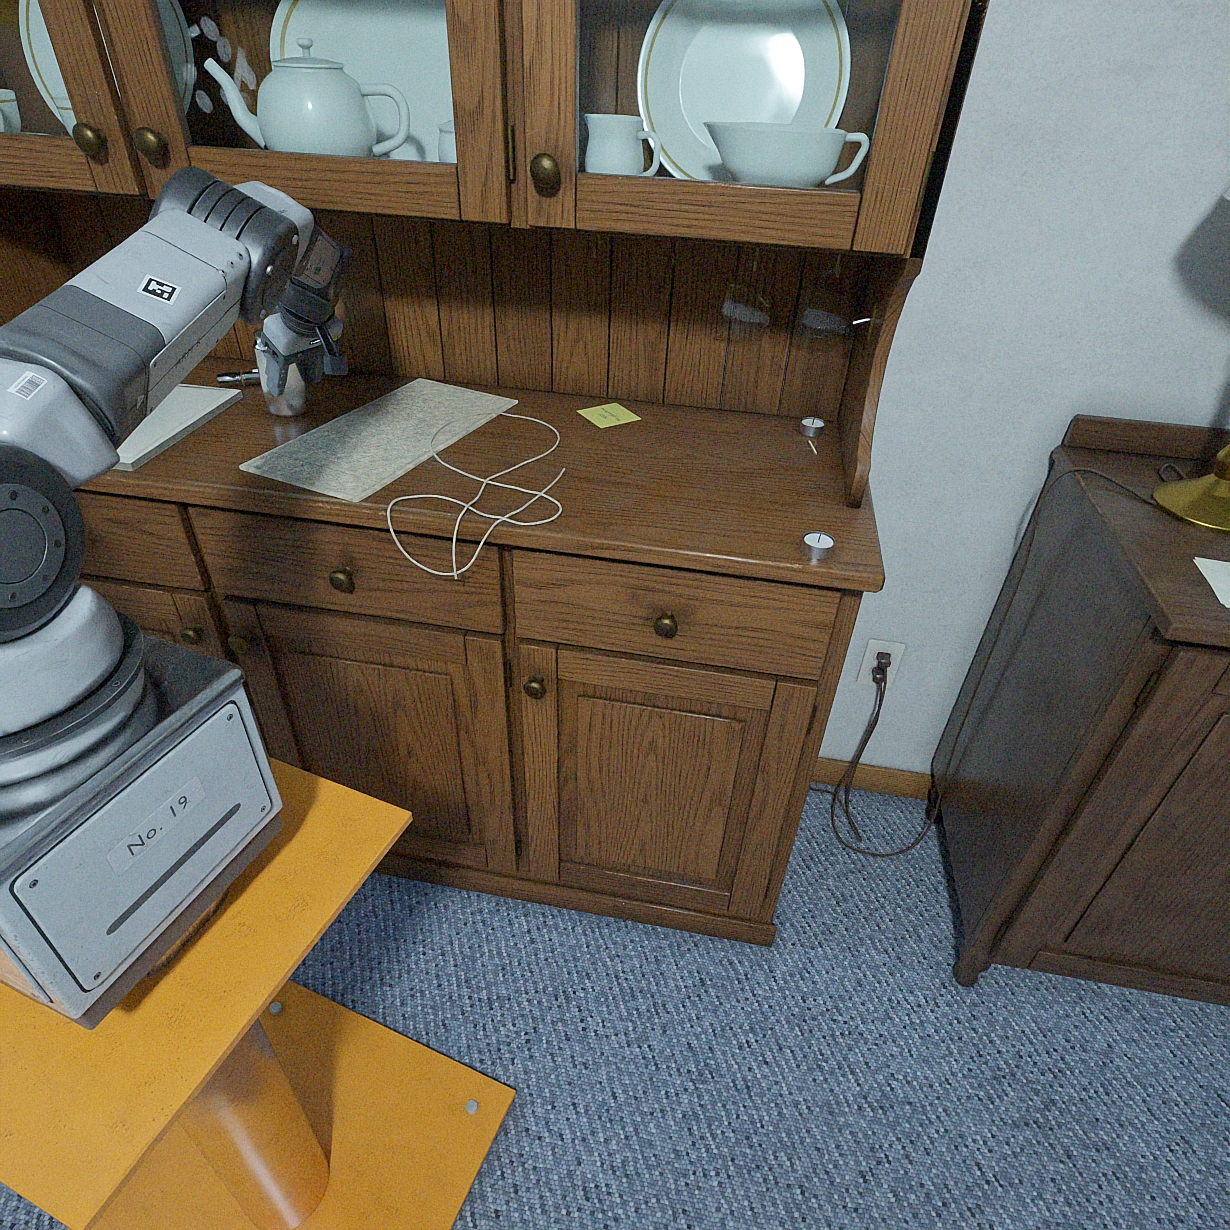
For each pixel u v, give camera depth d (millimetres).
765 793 1189
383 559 1057
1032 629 1237
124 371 522
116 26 835
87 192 968
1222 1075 1294
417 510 981
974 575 1407
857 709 1639
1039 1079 1279
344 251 970
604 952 1428
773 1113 1224
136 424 571
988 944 1289
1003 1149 1196
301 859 725
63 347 494
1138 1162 1188
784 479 1087
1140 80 968
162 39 842
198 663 580
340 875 713
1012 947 1251
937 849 1638
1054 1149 1198
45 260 1292
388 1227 1080
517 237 1180
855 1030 1332
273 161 887
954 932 1486
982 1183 1159
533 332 1261
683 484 1064
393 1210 1095
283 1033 1281
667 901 1434
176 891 578
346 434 1142
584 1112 1216
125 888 532
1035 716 1181
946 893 1554
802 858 1608
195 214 637
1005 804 1247
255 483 1022
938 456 1292
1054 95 992
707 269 1158
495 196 866
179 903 589
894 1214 1124
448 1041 1293
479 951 1421
